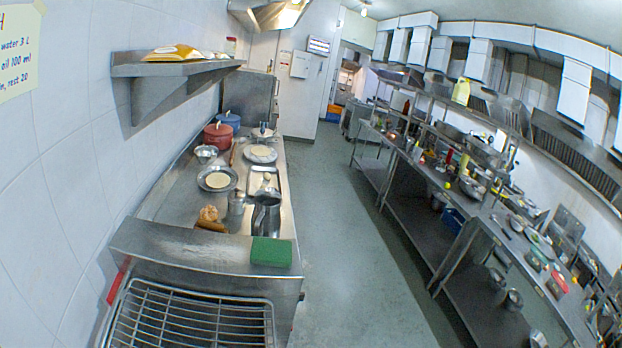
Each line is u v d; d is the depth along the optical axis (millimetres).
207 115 1506
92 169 312
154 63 400
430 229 2254
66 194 206
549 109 2062
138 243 340
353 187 3261
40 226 108
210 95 1506
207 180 992
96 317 238
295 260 462
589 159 926
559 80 1704
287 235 831
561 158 1750
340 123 7021
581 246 1103
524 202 1955
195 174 1019
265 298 435
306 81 3972
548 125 1742
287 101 4055
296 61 3630
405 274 1864
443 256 1845
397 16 4697
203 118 1407
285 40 3552
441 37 3781
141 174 603
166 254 355
